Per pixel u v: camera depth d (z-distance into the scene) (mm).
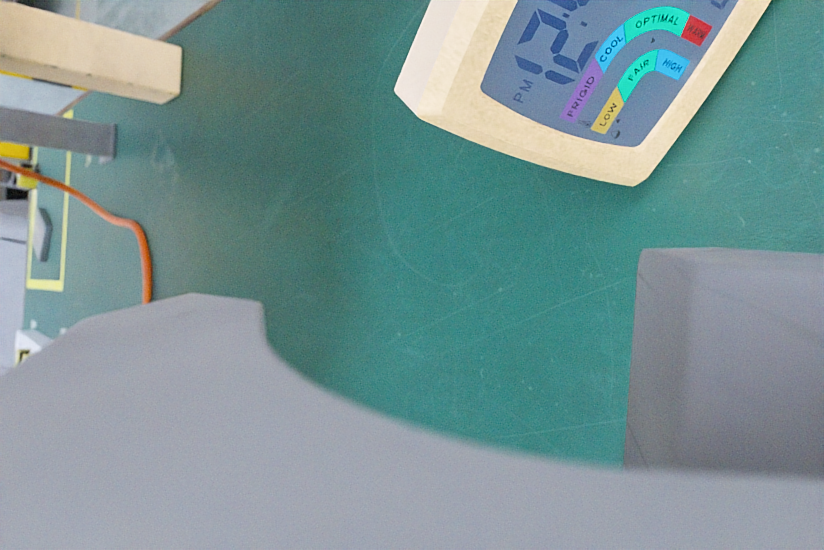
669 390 97
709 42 249
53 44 626
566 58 232
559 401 318
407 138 413
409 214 408
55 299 1061
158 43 686
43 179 842
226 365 51
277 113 540
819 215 237
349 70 465
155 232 738
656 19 235
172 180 707
